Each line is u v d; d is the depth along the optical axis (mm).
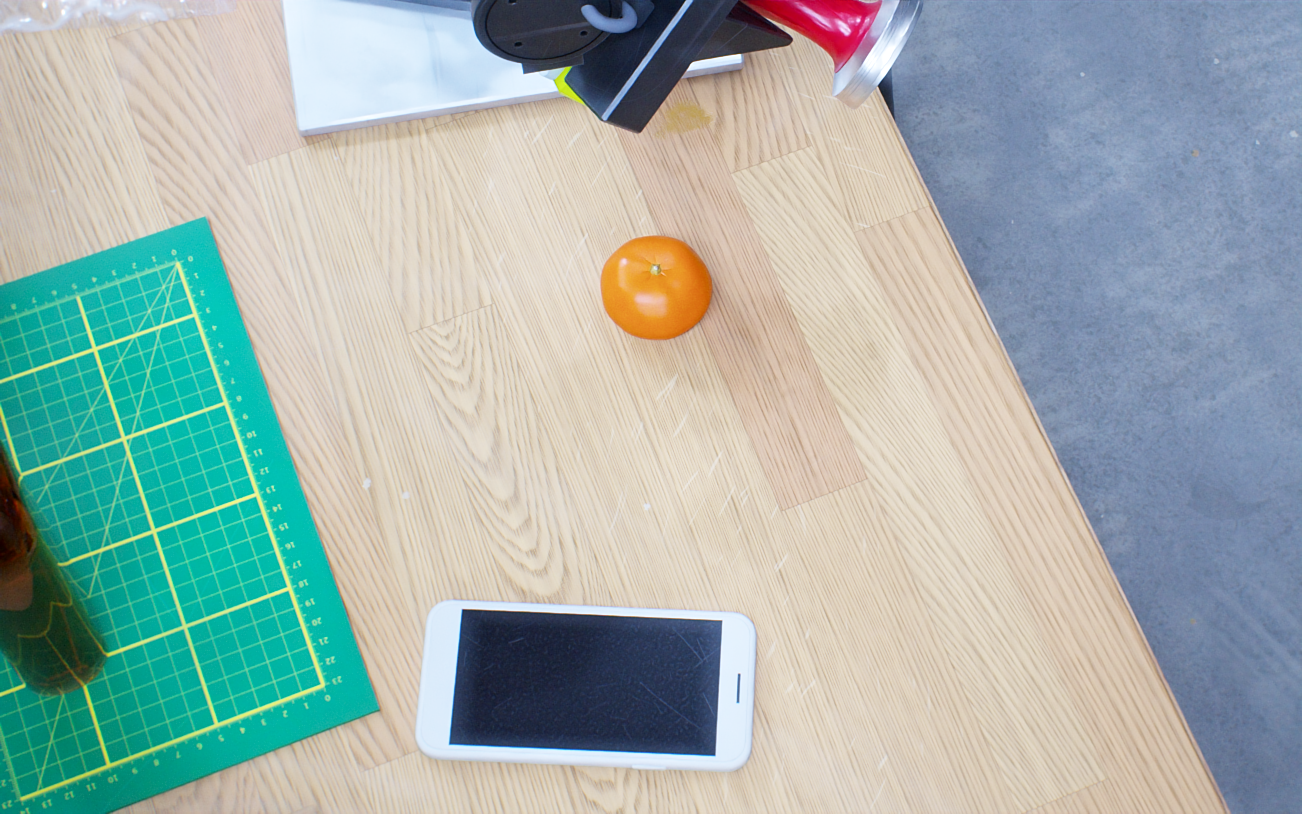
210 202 1353
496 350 1322
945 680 1255
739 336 1330
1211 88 2334
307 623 1253
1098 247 2260
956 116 2312
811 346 1329
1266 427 2191
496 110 1383
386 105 1370
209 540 1270
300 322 1325
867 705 1248
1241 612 2119
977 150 2298
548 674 1239
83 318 1319
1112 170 2294
